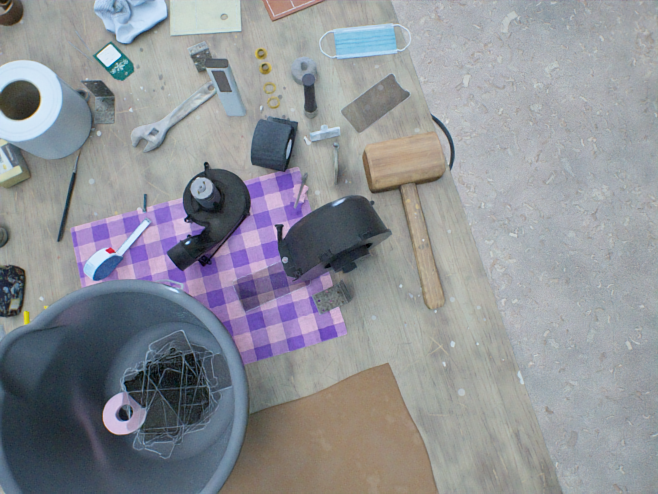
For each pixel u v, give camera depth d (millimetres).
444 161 872
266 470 837
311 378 867
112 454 784
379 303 891
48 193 933
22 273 899
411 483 833
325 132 926
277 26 995
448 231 915
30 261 909
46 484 647
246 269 903
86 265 847
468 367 869
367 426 850
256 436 849
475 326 882
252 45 988
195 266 904
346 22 996
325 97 966
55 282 902
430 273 872
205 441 837
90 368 798
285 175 936
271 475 835
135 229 911
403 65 978
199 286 897
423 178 878
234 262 906
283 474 836
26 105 921
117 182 937
